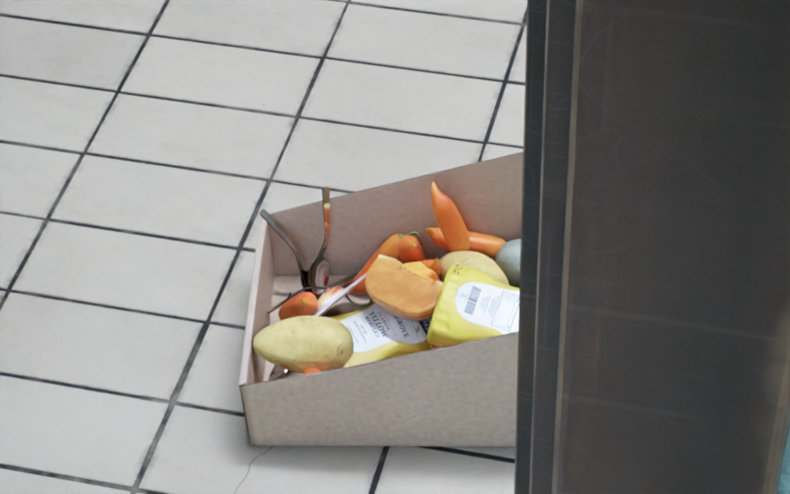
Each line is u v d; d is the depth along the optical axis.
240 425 2.105
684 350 0.464
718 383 0.469
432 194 2.123
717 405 0.475
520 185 2.161
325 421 2.046
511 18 2.624
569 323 0.467
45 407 2.133
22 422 2.118
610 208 0.437
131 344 2.199
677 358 0.466
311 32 2.615
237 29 2.625
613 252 0.446
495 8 2.642
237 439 2.090
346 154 2.429
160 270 2.286
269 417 2.044
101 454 2.081
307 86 2.531
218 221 2.346
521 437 0.589
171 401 2.136
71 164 2.431
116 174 2.414
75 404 2.135
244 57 2.579
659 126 0.416
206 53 2.588
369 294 2.116
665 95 0.409
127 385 2.153
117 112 2.503
